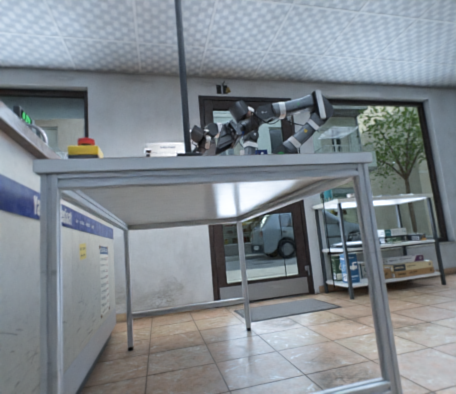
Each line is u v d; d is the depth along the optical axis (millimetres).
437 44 3158
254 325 2226
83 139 762
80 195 858
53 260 633
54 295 624
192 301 2939
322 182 1022
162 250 2948
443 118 4080
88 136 3037
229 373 1435
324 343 1718
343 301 2745
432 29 2909
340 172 822
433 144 4033
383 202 3289
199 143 1580
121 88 3103
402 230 3285
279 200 1399
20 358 749
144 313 1960
